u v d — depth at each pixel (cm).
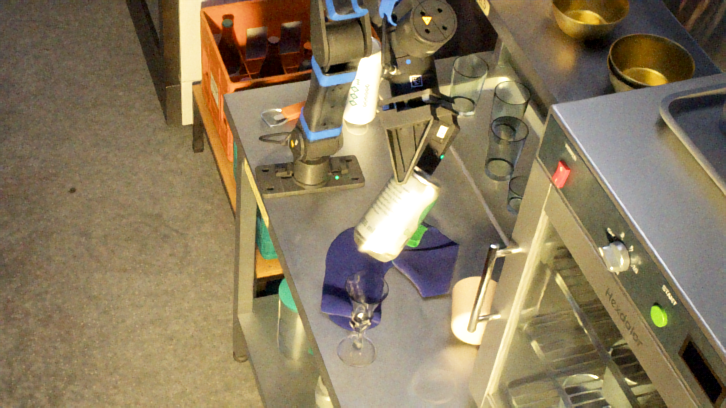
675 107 127.6
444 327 181.5
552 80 163.9
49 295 293.1
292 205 200.1
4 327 285.9
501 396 167.6
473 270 189.8
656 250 114.4
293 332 260.5
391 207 143.5
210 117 305.6
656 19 174.0
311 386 250.2
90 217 312.2
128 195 318.1
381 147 210.5
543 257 147.6
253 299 267.2
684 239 115.4
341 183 202.5
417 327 181.5
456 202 200.7
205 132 305.4
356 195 201.9
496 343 157.4
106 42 365.7
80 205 315.4
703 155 120.9
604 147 124.8
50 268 299.5
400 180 142.8
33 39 366.6
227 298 292.6
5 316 288.3
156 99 346.4
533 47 169.1
